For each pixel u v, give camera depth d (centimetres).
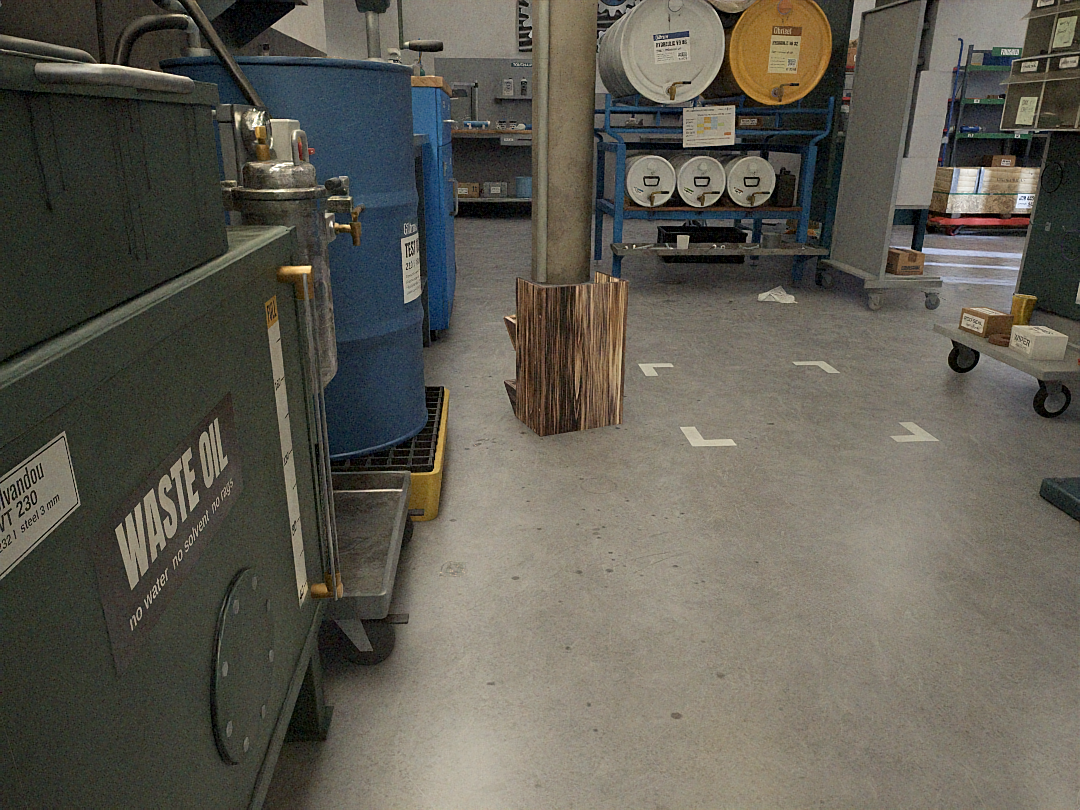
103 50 124.2
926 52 386.0
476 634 149.9
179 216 68.0
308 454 111.3
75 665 47.8
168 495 62.1
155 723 59.0
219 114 129.3
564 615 156.0
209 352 72.1
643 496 206.8
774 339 362.8
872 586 166.8
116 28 173.4
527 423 254.3
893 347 351.3
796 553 179.6
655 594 163.3
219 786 72.5
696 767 119.0
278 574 94.3
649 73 429.9
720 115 444.9
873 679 138.4
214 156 77.2
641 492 209.1
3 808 39.8
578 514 196.9
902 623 154.3
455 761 119.8
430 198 330.8
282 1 256.2
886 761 120.4
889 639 149.4
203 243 73.8
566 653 144.7
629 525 191.6
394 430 198.1
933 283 420.5
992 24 847.2
